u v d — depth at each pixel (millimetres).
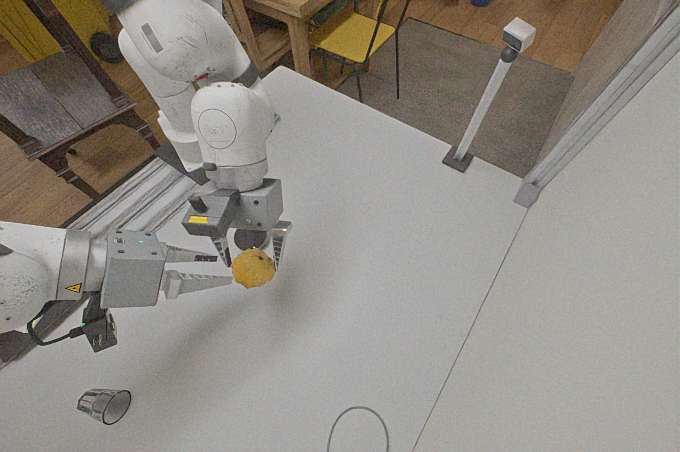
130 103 1356
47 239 305
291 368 539
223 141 339
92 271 327
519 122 1979
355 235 665
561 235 419
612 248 283
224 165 353
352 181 735
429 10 2615
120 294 334
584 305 272
